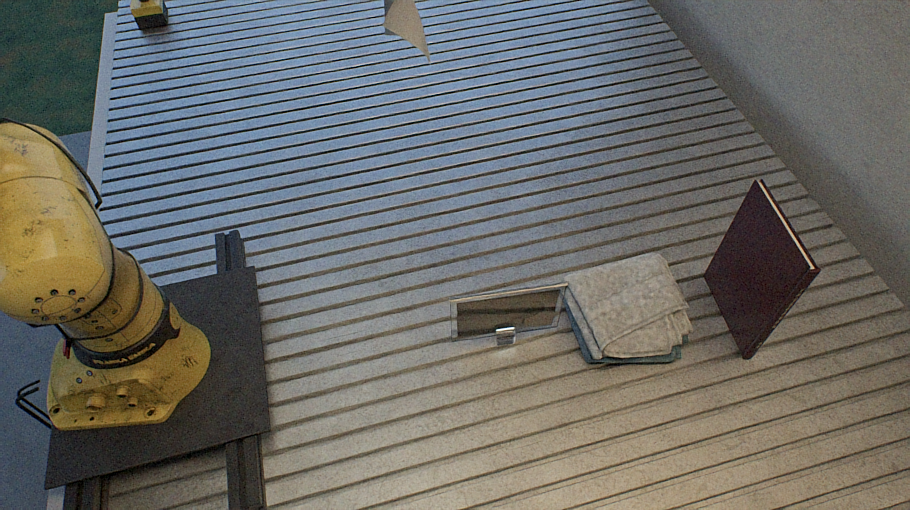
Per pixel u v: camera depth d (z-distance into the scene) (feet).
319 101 4.427
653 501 2.750
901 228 3.727
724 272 3.235
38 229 1.901
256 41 4.873
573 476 2.822
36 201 1.968
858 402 3.017
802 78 4.211
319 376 3.134
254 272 3.342
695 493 2.768
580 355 3.187
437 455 2.885
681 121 4.250
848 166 4.004
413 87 4.519
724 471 2.825
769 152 4.058
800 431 2.933
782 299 2.770
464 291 3.433
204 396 2.914
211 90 4.517
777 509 2.746
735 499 2.751
